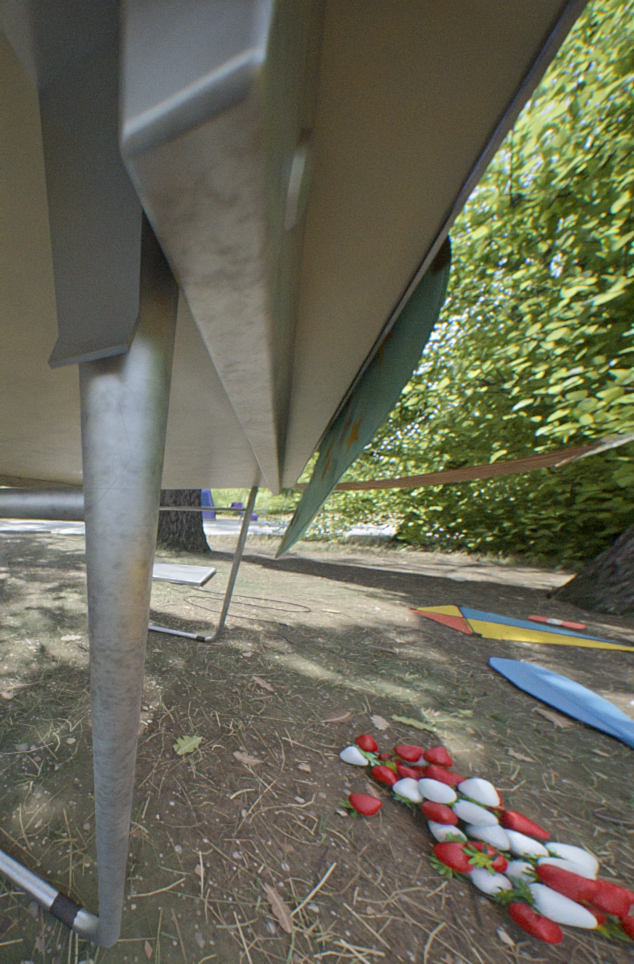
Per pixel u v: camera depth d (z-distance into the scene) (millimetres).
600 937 342
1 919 348
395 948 328
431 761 506
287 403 150
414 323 100
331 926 335
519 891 356
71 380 141
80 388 63
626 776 555
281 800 496
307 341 105
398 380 115
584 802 501
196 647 1038
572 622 1332
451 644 1099
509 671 885
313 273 75
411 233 64
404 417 3775
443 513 3753
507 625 1274
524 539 3753
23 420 209
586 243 2040
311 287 79
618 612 1444
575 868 362
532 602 1645
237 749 600
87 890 375
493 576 2318
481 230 2093
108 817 153
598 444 1266
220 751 594
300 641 1102
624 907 318
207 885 382
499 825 463
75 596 1599
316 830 451
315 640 1112
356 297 83
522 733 659
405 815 476
